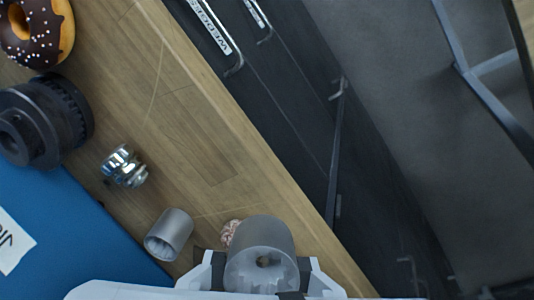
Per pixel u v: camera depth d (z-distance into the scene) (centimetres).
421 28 98.4
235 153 31.6
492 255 139.1
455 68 96.2
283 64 55.9
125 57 29.0
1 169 32.4
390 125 119.3
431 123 114.4
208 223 38.8
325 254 36.1
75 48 29.9
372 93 114.6
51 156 30.8
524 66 37.4
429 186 128.8
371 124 103.7
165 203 38.9
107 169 32.4
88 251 37.7
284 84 52.1
